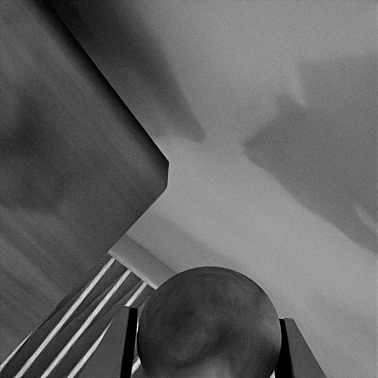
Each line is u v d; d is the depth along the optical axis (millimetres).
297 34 174
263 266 385
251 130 243
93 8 259
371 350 363
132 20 241
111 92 248
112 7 245
